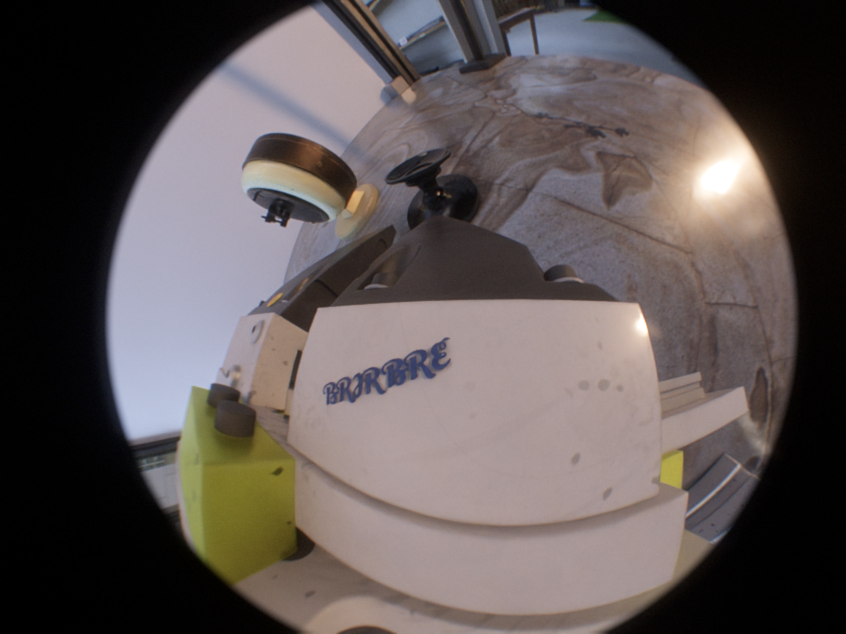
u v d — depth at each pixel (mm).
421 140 126
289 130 116
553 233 80
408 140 135
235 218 138
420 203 110
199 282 118
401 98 167
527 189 85
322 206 96
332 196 96
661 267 51
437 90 126
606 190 63
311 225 237
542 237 83
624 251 62
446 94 117
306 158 59
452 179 101
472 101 100
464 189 97
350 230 147
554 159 75
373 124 192
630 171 51
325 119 147
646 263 56
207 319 155
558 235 79
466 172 103
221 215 111
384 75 130
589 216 70
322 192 85
